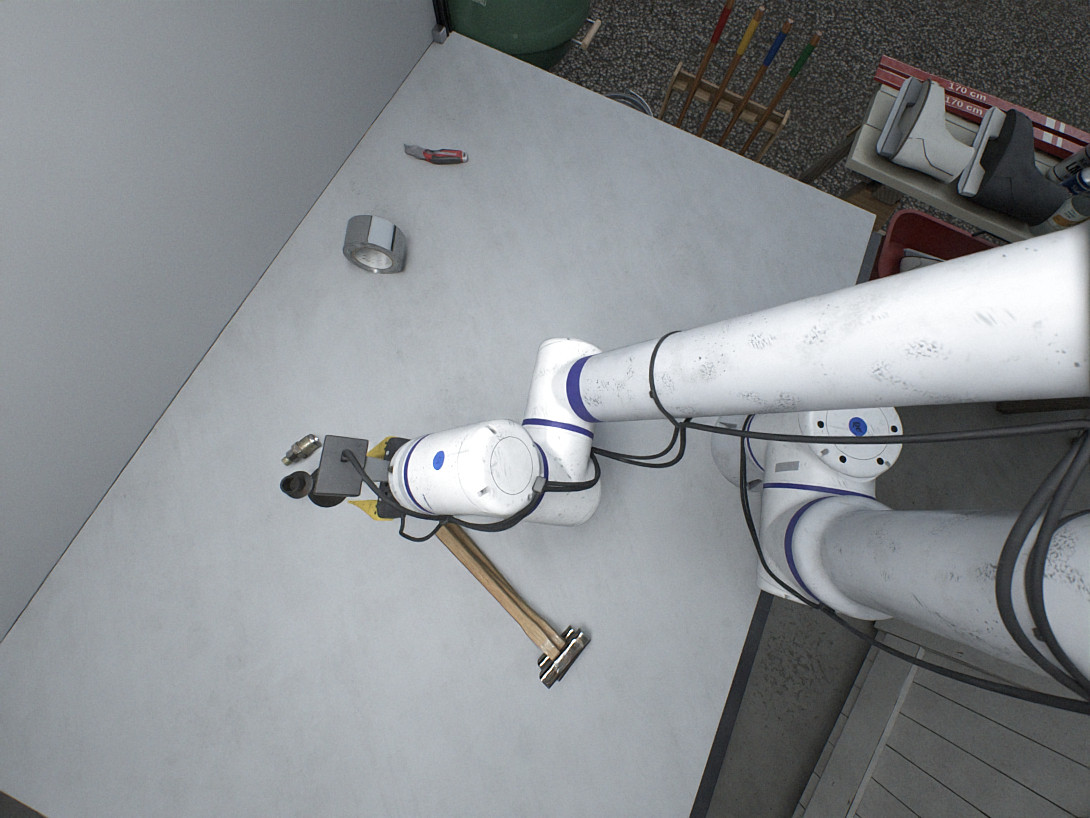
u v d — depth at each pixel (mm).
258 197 800
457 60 1054
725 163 1035
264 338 858
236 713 707
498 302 910
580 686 750
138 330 700
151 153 607
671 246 970
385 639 747
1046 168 1132
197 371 834
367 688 728
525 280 926
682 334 358
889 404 249
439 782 703
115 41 519
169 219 669
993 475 1691
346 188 950
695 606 794
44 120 492
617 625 778
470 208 959
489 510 376
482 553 780
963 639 310
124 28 521
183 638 727
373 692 727
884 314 227
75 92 506
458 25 1132
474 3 1075
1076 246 176
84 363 645
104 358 669
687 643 778
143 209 629
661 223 983
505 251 939
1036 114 1139
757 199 1016
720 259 971
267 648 732
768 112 1321
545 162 1001
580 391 453
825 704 1456
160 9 545
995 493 1674
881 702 1313
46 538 705
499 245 942
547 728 732
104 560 746
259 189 795
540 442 480
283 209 866
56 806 661
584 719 739
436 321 891
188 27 582
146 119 584
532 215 965
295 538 776
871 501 517
